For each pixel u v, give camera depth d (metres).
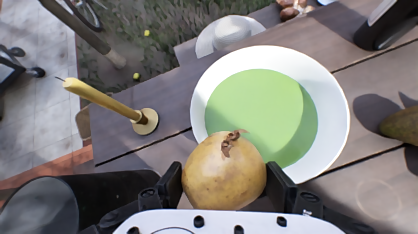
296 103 0.277
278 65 0.290
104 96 0.241
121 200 0.193
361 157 0.279
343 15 0.367
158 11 1.586
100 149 0.379
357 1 0.371
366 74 0.318
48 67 1.641
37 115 1.469
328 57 0.343
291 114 0.273
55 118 1.418
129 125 0.384
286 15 0.705
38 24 1.907
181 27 1.465
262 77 0.303
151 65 1.395
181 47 0.822
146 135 0.368
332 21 0.367
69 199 0.219
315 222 0.062
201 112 0.290
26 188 0.163
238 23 0.665
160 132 0.363
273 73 0.301
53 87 1.540
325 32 0.362
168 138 0.358
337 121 0.227
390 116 0.267
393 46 0.326
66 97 1.469
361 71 0.322
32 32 1.880
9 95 1.622
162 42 1.379
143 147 0.367
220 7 1.447
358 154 0.280
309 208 0.078
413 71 0.304
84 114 1.211
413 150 0.268
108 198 0.176
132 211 0.090
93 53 1.577
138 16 1.618
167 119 0.370
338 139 0.215
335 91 0.234
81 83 0.204
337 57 0.340
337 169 0.282
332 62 0.339
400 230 0.241
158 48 1.440
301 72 0.272
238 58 0.290
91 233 0.079
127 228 0.063
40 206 0.186
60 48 1.697
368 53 0.330
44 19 1.915
